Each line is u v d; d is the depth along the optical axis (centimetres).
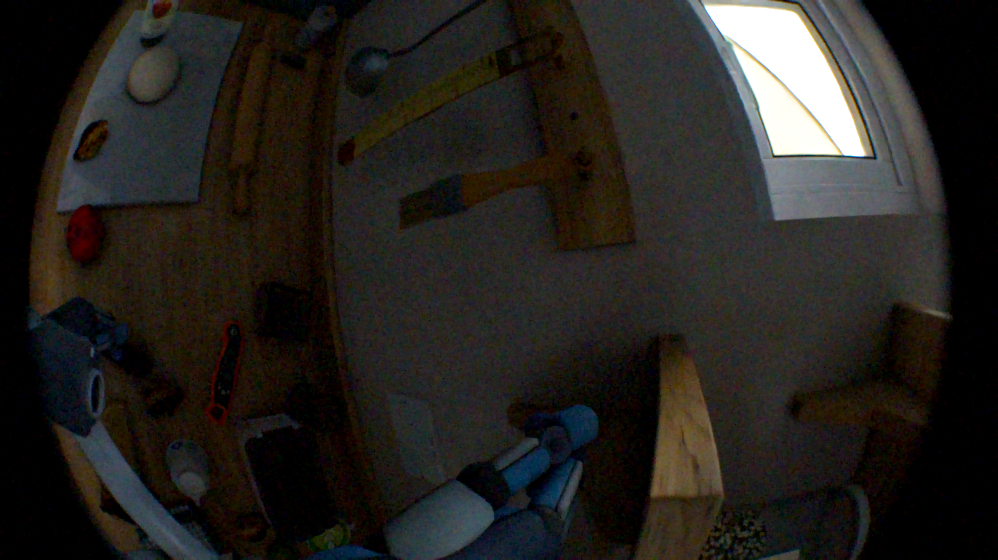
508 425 31.7
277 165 42.5
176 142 23.3
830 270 13.1
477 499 7.2
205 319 30.8
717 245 19.7
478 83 23.9
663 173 21.7
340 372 46.6
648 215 22.8
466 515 6.6
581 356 26.9
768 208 17.0
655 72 20.3
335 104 46.9
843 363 11.9
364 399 46.5
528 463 8.6
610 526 11.1
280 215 43.7
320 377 48.4
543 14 23.3
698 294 21.0
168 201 24.0
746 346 18.5
